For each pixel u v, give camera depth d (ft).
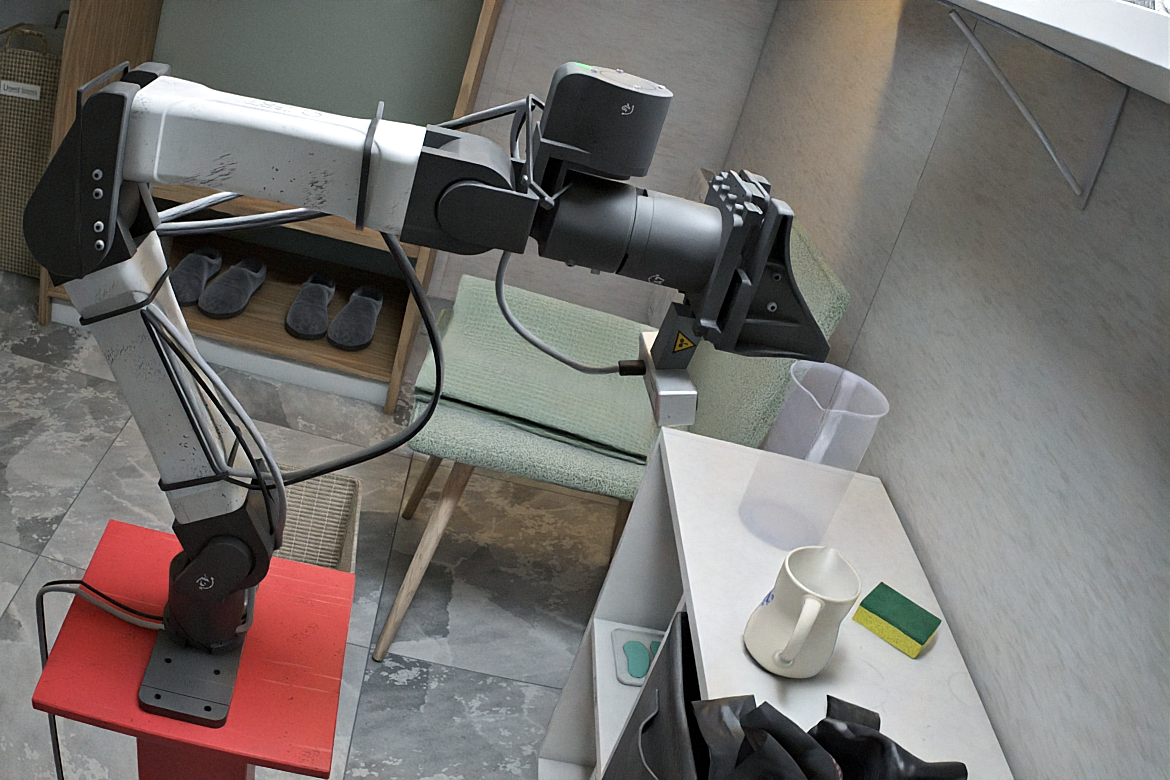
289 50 7.856
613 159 1.917
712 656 2.854
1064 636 2.667
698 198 7.795
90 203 1.795
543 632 5.793
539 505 6.952
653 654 4.275
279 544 2.335
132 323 1.992
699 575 3.201
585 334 5.290
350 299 7.743
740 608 3.100
